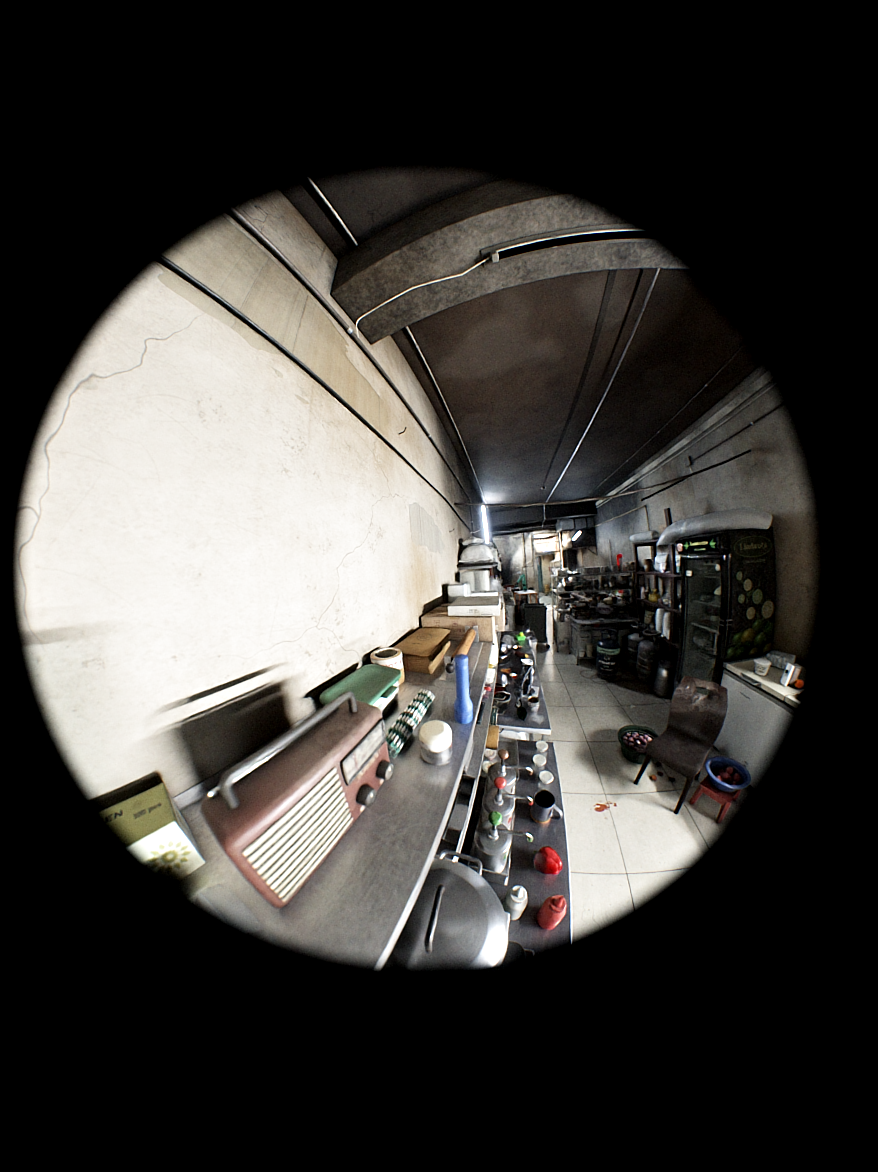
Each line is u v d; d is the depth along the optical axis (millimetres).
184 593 241
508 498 4548
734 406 760
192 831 122
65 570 98
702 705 779
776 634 633
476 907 117
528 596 7140
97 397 102
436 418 1741
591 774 1132
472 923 97
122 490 160
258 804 118
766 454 613
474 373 1300
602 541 4516
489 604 942
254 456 354
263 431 367
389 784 268
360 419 696
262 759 147
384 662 590
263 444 370
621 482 3268
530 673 1319
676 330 562
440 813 213
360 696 417
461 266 426
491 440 2249
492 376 1321
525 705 1243
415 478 1150
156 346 149
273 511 399
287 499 431
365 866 139
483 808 508
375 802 234
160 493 209
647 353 817
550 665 3117
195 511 260
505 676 1671
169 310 141
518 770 744
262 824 104
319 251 402
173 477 224
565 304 684
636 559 2652
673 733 884
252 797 124
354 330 649
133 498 175
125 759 114
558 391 1406
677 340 621
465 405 1666
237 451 320
